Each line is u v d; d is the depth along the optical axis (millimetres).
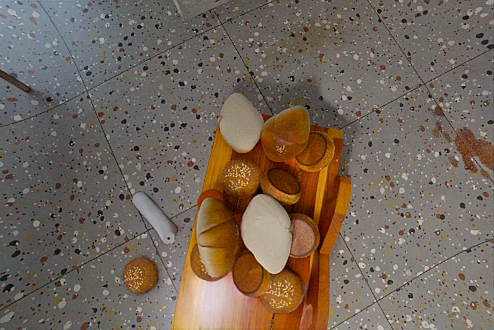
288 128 439
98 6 723
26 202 640
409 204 646
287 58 702
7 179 649
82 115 675
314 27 716
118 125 671
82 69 694
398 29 719
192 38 709
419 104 685
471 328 606
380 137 671
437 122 678
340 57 703
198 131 670
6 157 657
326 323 403
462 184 654
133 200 624
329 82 692
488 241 634
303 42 709
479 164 662
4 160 656
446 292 615
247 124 484
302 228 469
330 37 712
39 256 621
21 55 698
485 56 706
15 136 665
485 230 637
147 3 726
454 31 718
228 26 715
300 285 473
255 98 684
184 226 634
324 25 718
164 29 713
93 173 652
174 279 616
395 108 683
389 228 637
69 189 645
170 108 679
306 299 486
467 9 726
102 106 679
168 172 654
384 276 619
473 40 713
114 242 627
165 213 639
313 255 504
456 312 610
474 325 607
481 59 705
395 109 683
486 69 701
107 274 616
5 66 692
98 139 665
